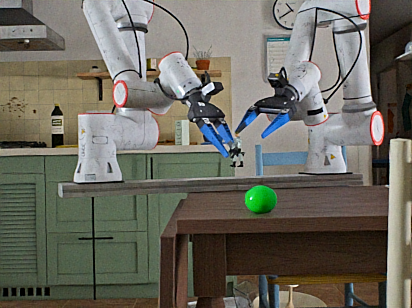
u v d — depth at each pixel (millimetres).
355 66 2040
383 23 8174
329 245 1307
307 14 2077
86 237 3613
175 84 1736
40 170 3616
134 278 3610
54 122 3741
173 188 1966
